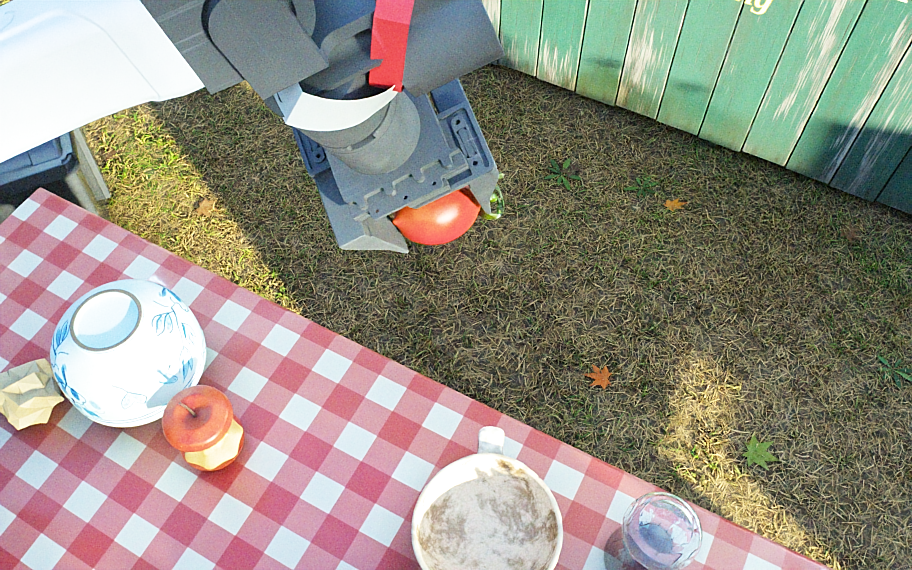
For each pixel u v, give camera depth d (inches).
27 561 24.25
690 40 73.87
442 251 75.17
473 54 14.62
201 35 12.63
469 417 27.22
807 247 75.64
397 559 24.44
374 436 26.81
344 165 18.84
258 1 12.11
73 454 26.35
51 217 32.32
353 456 26.40
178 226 77.14
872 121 70.65
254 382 27.97
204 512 25.26
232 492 25.65
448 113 19.03
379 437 26.79
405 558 24.46
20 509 25.22
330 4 13.99
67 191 61.60
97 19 12.12
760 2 67.32
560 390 66.76
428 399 27.61
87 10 12.16
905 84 66.27
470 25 14.15
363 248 20.40
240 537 24.80
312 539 24.79
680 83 78.31
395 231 21.86
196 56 12.94
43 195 33.02
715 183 80.15
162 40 12.51
